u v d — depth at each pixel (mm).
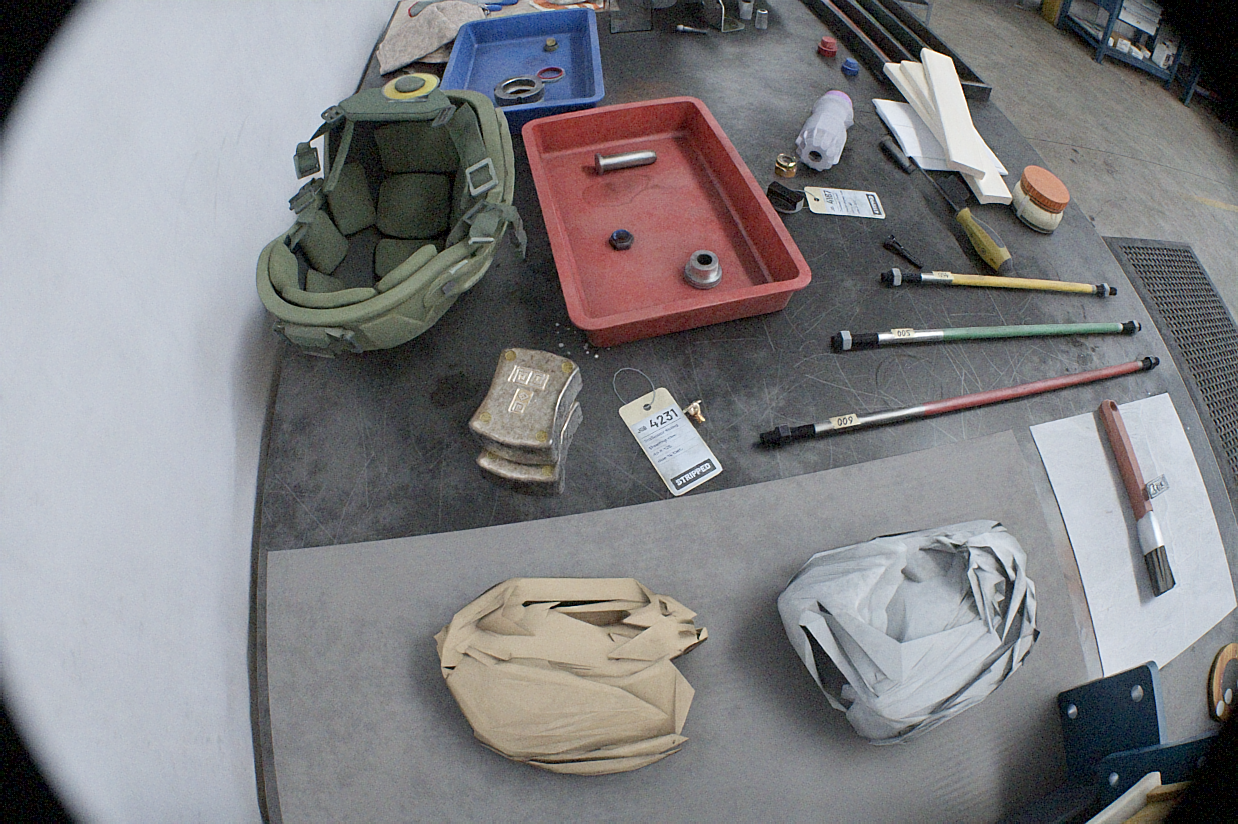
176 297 493
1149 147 2471
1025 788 371
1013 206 715
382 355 623
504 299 653
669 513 525
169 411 472
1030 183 665
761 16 958
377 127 599
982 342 608
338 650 468
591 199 722
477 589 496
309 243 573
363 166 629
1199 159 2534
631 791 410
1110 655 420
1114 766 259
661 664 386
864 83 882
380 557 511
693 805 402
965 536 394
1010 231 701
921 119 813
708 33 967
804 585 429
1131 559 466
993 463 531
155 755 328
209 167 548
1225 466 1399
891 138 767
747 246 675
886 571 403
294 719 434
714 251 672
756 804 399
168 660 394
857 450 550
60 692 245
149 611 387
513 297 653
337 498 544
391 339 529
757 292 575
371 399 597
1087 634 437
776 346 611
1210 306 1792
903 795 388
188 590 455
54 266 302
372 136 607
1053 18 3346
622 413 577
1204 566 444
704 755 422
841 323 623
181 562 454
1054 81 2737
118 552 363
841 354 604
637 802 405
